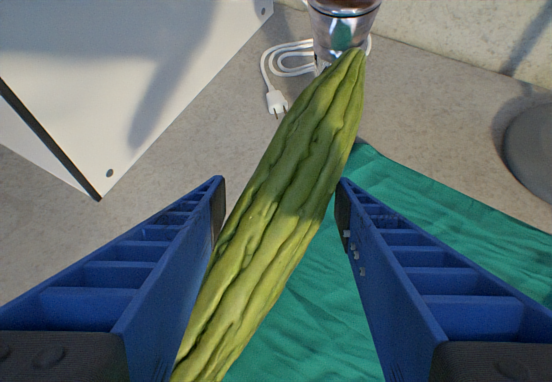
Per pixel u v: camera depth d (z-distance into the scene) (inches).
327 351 13.62
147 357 3.02
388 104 19.63
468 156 17.64
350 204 5.53
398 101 19.69
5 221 17.37
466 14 19.87
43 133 13.68
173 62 18.10
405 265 3.93
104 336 2.51
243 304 6.08
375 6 11.88
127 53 15.51
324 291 14.76
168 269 3.57
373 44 22.13
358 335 13.83
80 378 2.18
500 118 18.69
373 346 13.61
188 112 20.21
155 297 3.20
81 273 3.49
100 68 14.67
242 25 21.83
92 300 3.04
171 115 19.62
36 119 13.23
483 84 19.94
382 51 21.76
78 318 3.09
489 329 3.02
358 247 4.98
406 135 18.51
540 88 19.54
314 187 6.17
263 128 19.30
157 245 3.95
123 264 3.52
